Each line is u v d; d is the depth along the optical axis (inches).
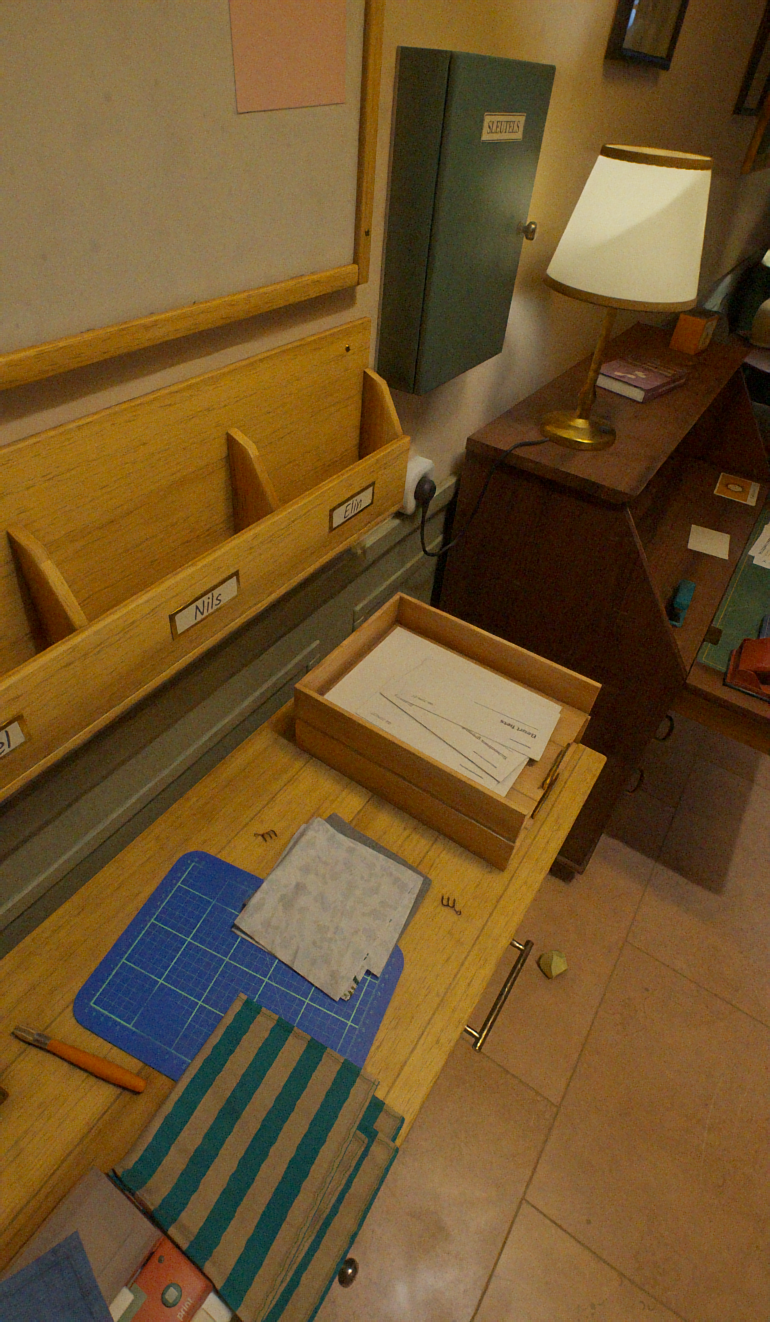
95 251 18.67
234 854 31.96
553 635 50.43
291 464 30.89
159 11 17.18
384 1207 46.52
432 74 25.30
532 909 64.21
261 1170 22.81
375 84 24.38
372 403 33.25
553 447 45.04
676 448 74.27
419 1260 44.51
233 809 33.83
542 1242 45.65
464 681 37.36
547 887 66.07
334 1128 23.80
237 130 20.78
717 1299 43.73
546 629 50.50
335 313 29.50
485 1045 54.89
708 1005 58.54
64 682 20.95
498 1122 50.86
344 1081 25.01
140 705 29.76
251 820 33.43
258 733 37.66
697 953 62.03
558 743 35.23
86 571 23.41
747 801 75.85
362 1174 23.00
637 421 49.72
